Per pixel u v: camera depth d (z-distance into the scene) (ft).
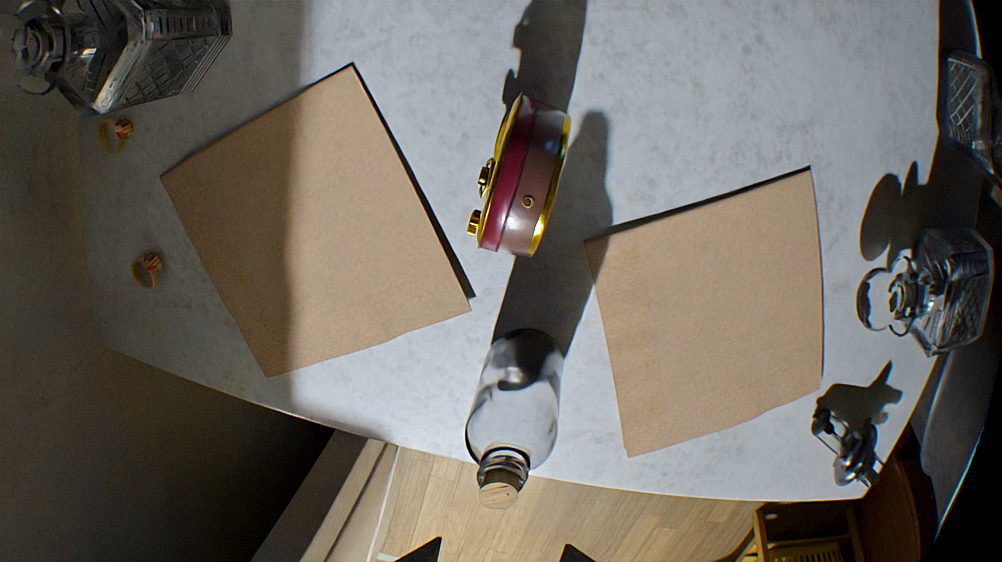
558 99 0.765
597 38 0.715
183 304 1.125
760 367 0.738
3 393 1.046
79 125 1.085
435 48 0.804
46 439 1.193
